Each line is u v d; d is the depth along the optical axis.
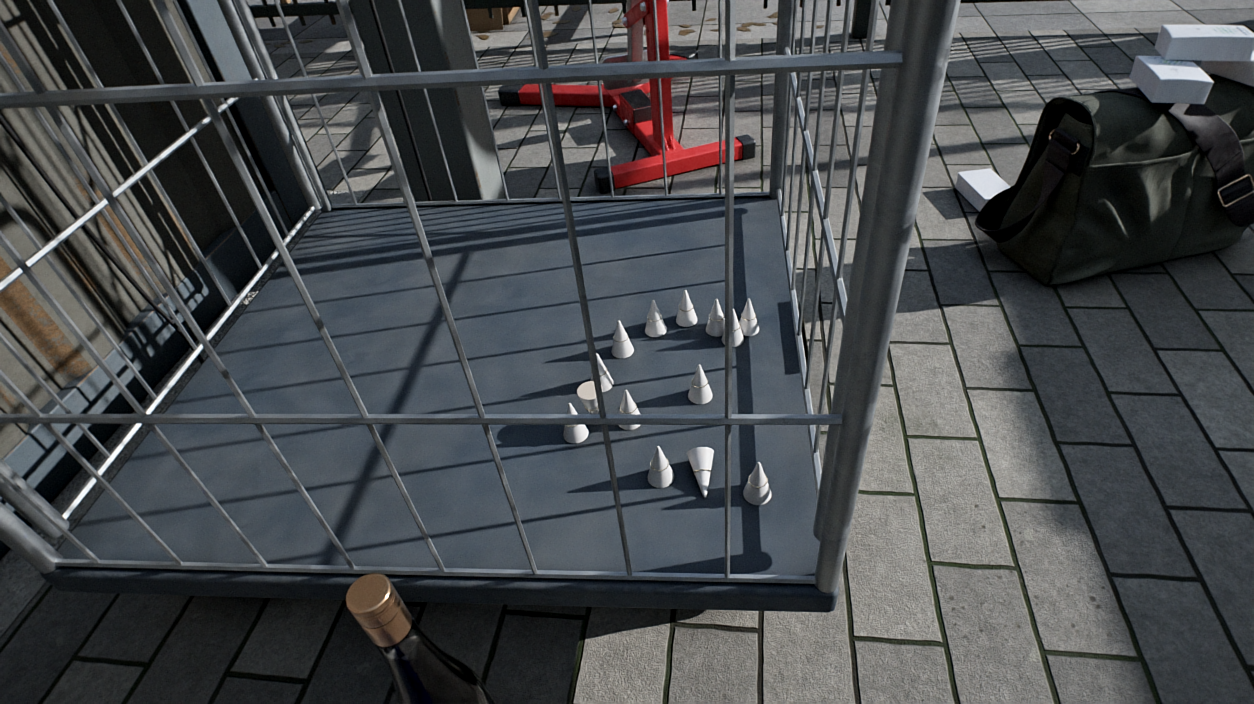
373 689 0.770
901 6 0.336
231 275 1.338
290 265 0.431
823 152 1.625
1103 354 1.077
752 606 0.655
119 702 0.777
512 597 0.671
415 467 0.775
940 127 1.680
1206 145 1.073
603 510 0.716
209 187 1.290
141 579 0.697
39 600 0.880
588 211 1.159
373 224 1.175
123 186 0.800
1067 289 1.199
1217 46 1.037
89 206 1.066
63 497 1.002
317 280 1.062
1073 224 1.126
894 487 0.922
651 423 0.504
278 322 0.990
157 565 0.694
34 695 0.789
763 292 0.966
